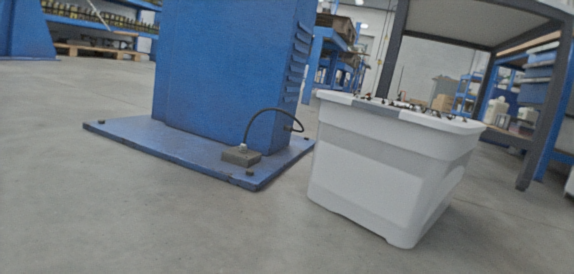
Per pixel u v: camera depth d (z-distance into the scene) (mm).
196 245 411
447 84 6313
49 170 518
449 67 9218
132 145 731
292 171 805
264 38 759
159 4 4027
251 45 776
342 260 446
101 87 1510
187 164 676
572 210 965
